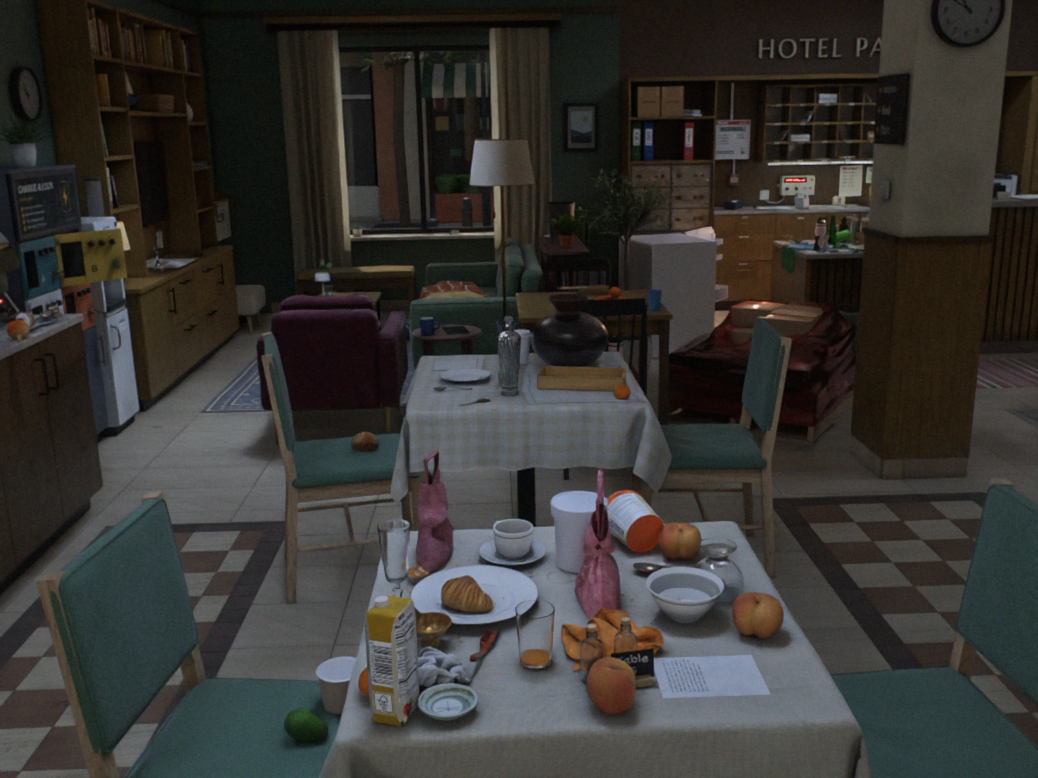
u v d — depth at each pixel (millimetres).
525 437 3315
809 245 7232
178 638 2088
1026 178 8739
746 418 3973
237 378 6826
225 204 8390
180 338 6614
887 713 2041
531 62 8573
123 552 1916
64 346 4140
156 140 7276
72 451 4192
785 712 1580
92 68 5538
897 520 4245
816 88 8641
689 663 1728
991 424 5547
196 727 2019
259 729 2016
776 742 1550
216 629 3415
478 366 3867
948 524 4193
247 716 2058
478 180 5650
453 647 1795
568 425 3312
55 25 5474
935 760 1875
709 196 8710
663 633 1831
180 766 1898
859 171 9093
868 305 4811
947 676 2168
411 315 6180
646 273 7156
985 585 2080
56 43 5498
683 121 8928
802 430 5497
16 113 5198
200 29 8582
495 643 1806
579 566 2074
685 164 8631
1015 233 6928
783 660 1733
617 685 1550
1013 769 1849
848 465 4928
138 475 4955
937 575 3728
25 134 4836
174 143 7287
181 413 6026
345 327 5176
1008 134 8942
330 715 2053
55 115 5595
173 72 7014
